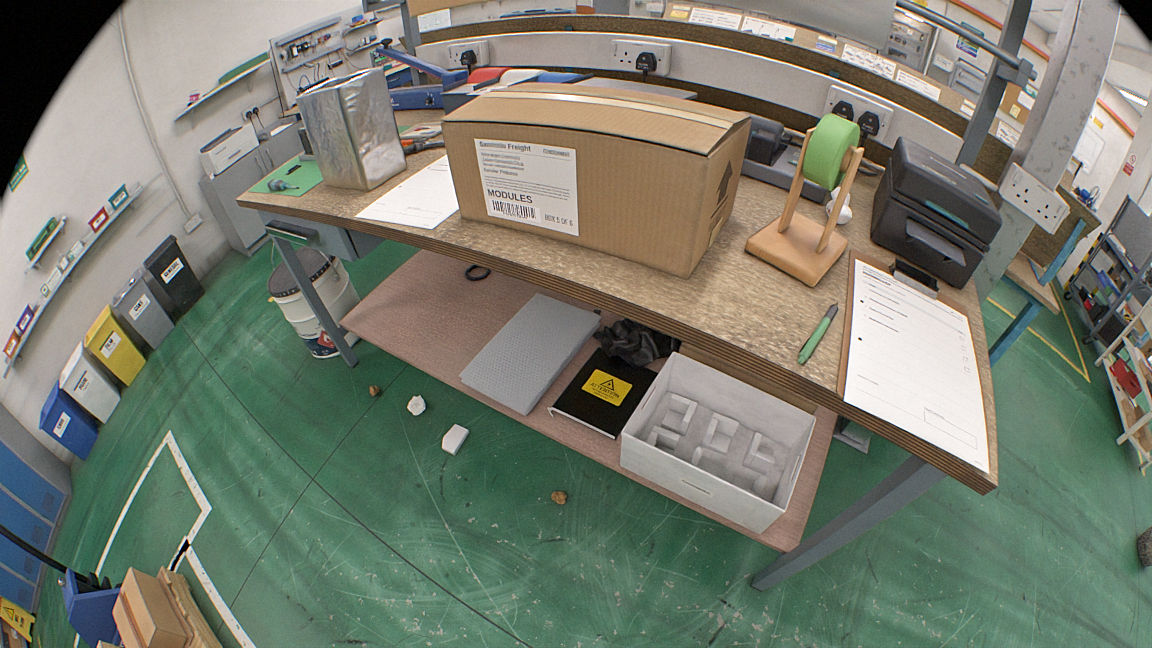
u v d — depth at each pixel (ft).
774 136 2.087
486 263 1.715
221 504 3.817
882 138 2.071
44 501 2.403
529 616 3.549
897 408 1.295
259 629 3.160
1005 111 10.320
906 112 1.877
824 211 2.008
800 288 1.613
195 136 4.128
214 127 4.462
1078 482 4.327
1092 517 3.988
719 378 3.481
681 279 1.592
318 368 4.902
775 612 3.605
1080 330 6.744
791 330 1.479
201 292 5.988
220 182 4.817
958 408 1.315
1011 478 4.352
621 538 3.948
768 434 3.718
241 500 3.876
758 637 3.490
